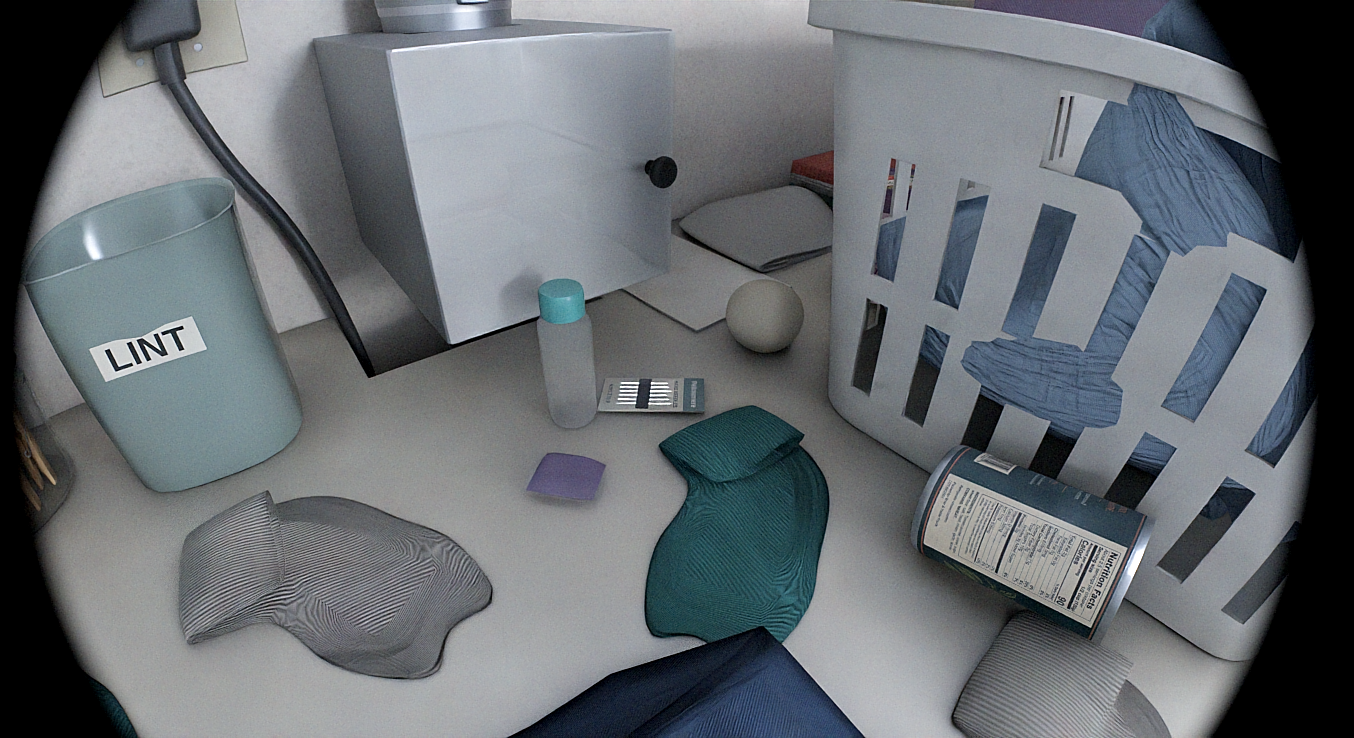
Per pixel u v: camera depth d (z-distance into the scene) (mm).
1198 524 327
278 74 417
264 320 353
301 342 497
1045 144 228
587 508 347
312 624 273
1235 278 192
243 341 331
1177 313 214
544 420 414
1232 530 225
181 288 287
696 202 773
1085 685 236
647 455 386
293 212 475
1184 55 162
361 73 324
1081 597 234
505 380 454
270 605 280
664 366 473
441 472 370
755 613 287
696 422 415
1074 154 633
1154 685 248
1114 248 224
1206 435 222
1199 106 174
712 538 325
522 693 255
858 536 332
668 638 279
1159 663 257
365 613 280
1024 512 259
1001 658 258
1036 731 223
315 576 295
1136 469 370
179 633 264
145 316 280
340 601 284
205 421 330
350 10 427
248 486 353
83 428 392
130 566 294
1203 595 248
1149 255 215
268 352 356
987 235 269
